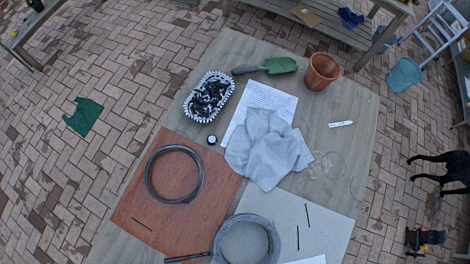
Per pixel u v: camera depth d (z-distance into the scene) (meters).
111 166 1.450
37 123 1.548
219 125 0.732
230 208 0.634
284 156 0.687
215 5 2.102
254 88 0.790
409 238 1.231
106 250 0.565
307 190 0.659
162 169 0.669
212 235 0.601
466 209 1.343
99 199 1.359
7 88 1.684
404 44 2.086
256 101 0.770
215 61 0.832
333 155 0.704
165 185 0.651
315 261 0.573
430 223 1.316
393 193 1.424
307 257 0.579
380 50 1.903
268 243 0.595
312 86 0.768
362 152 0.711
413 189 1.435
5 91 1.670
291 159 0.667
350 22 1.767
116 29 1.955
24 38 1.421
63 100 1.638
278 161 0.680
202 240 0.594
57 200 1.327
